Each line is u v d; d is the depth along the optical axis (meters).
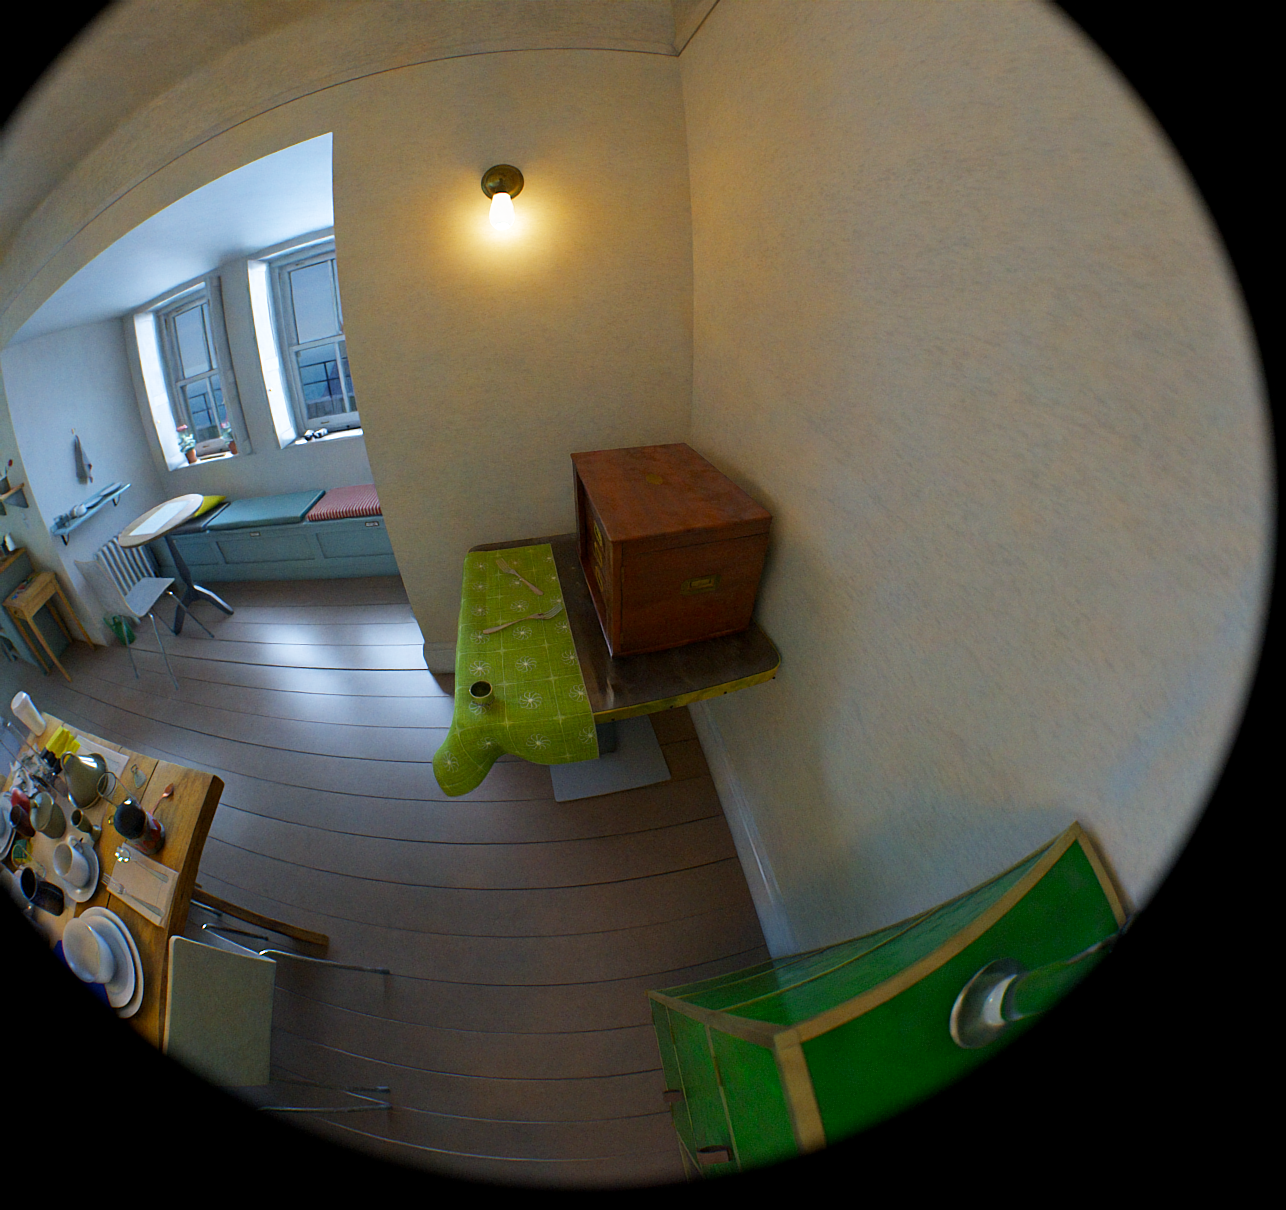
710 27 0.564
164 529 1.558
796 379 0.728
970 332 0.321
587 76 0.816
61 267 0.632
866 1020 0.075
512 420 1.308
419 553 1.491
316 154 0.908
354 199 0.922
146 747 1.065
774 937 0.644
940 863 0.296
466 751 0.721
